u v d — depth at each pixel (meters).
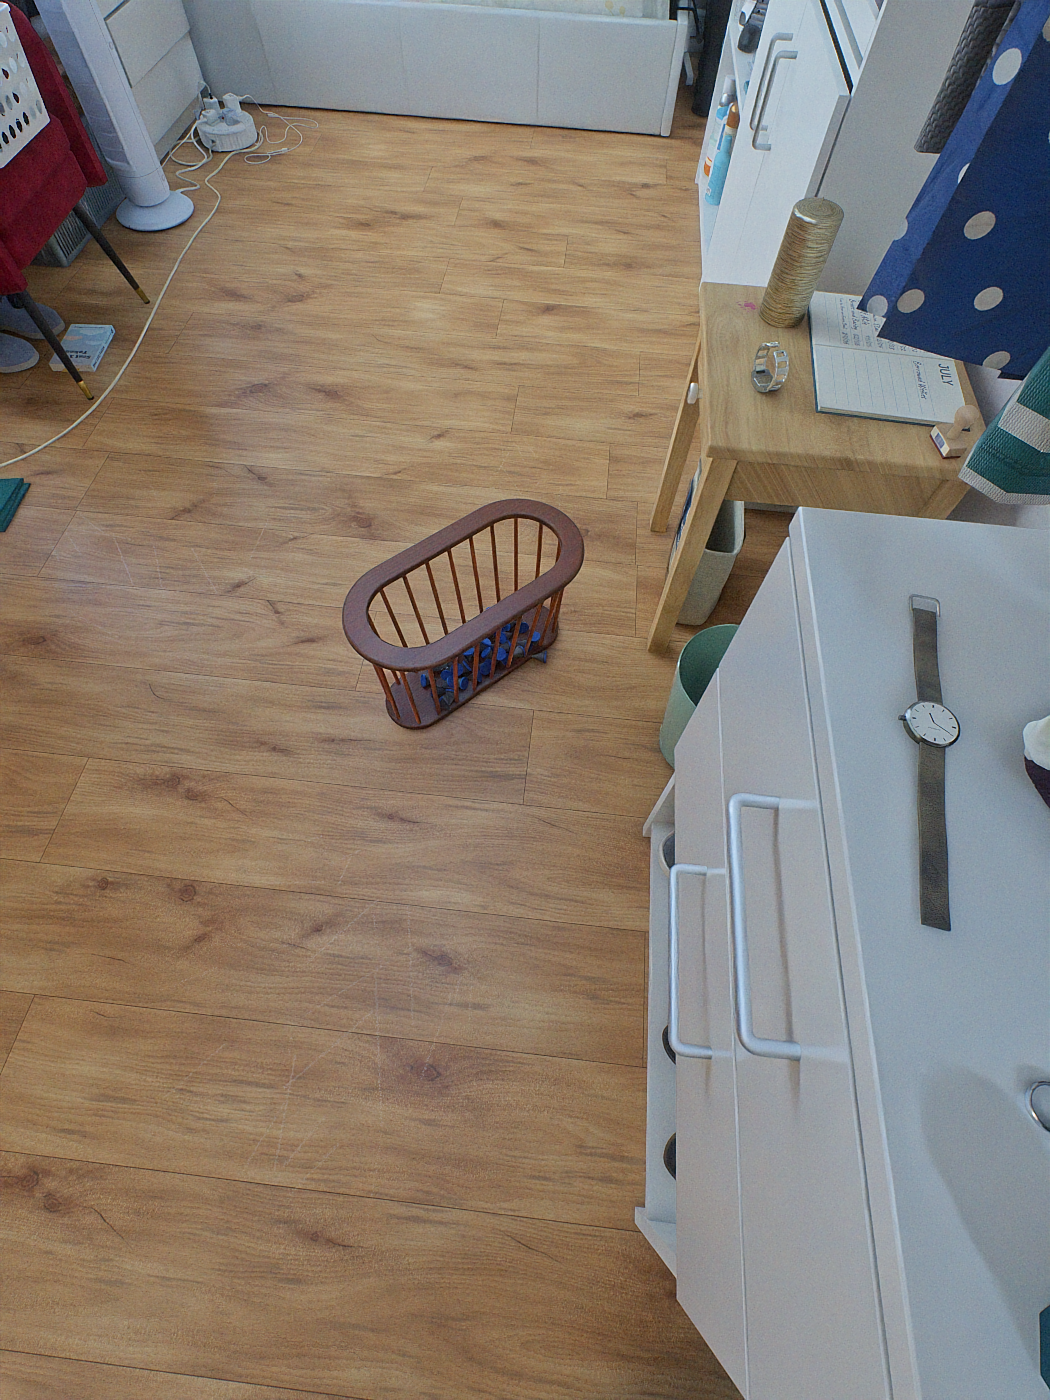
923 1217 0.278
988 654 0.420
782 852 0.448
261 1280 0.840
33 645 1.298
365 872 1.097
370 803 1.156
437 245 2.053
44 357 1.735
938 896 0.341
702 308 1.023
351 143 2.373
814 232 0.881
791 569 0.490
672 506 1.418
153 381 1.699
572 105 2.399
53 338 1.539
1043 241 0.218
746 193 1.379
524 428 1.646
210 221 2.088
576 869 1.108
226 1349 0.808
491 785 1.178
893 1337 0.269
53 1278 0.836
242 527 1.462
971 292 0.235
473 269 1.992
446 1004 1.002
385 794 1.165
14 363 1.683
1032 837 0.361
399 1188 0.890
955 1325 0.261
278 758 1.193
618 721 1.248
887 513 0.963
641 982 1.024
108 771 1.173
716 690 0.670
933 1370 0.254
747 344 0.975
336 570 1.409
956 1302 0.264
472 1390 0.795
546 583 1.061
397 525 1.477
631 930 1.062
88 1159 0.897
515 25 2.229
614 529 1.487
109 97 1.800
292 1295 0.834
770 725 0.498
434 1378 0.800
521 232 2.103
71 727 1.213
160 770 1.176
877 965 0.326
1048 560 0.461
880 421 0.897
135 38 2.040
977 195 0.210
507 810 1.156
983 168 0.204
